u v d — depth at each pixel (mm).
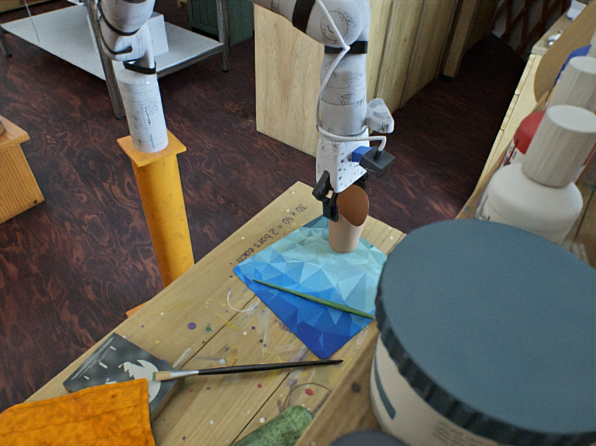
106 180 2424
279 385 666
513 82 3551
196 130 2837
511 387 178
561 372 184
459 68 3711
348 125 681
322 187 733
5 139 1896
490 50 4033
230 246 871
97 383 633
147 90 1054
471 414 173
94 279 1917
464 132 2948
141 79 1032
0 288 1862
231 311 758
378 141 2824
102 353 668
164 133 1164
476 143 2852
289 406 605
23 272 1930
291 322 744
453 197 2433
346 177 746
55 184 2382
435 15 2955
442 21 3119
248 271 823
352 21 571
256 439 559
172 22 4243
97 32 2491
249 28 3961
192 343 710
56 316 1772
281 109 2627
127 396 615
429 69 3352
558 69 604
